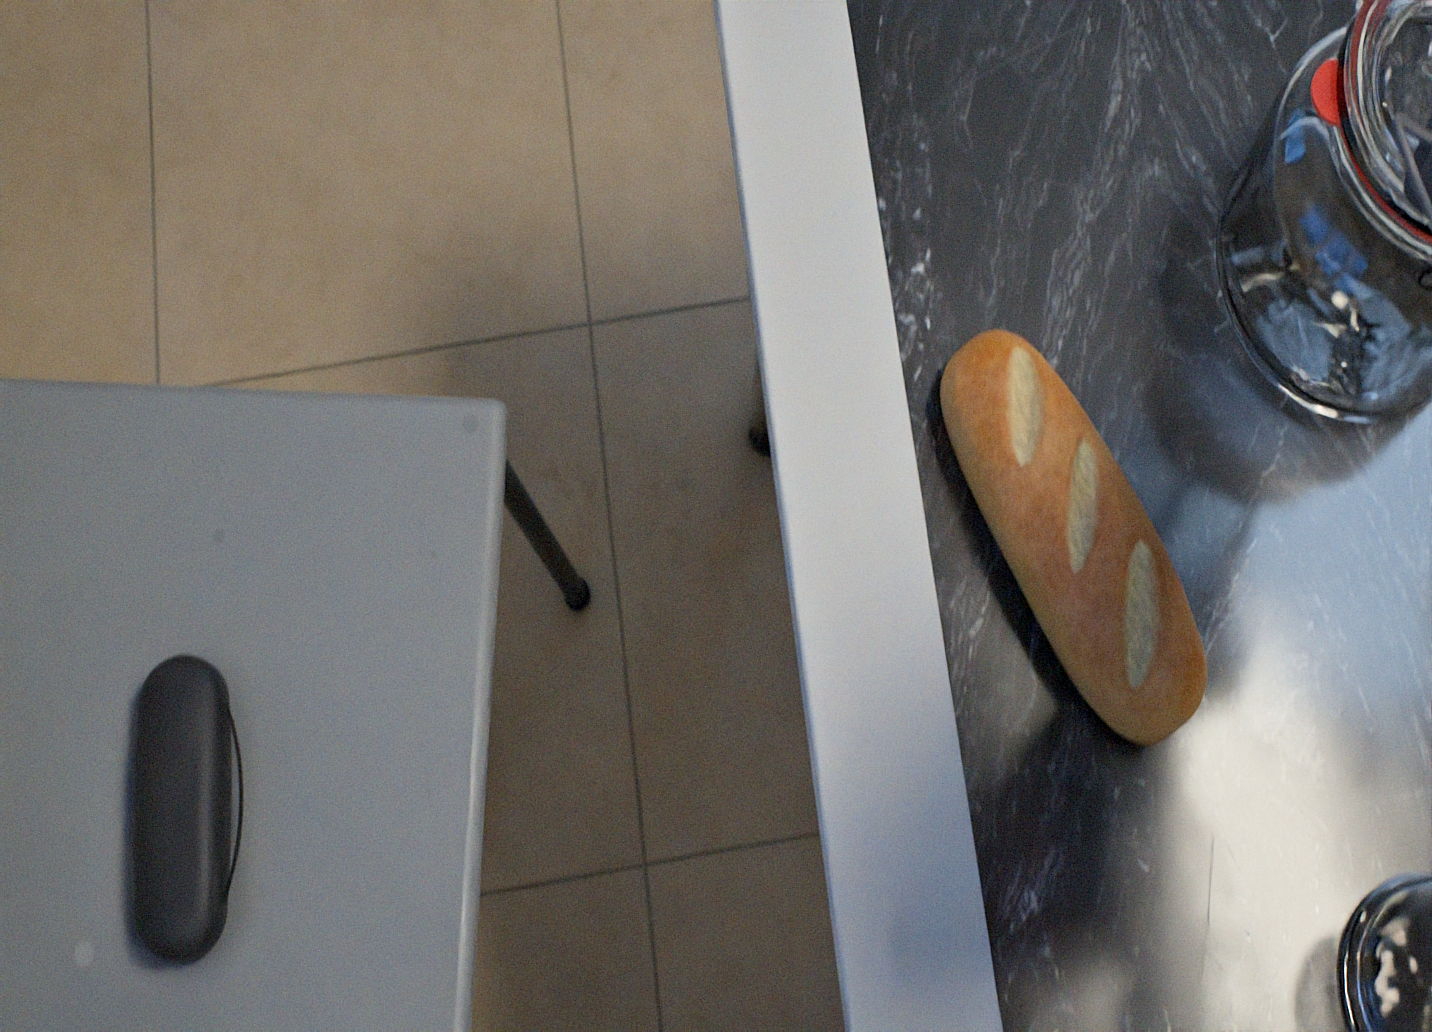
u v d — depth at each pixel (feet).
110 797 3.435
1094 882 2.522
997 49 2.887
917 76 2.873
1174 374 2.734
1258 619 2.628
